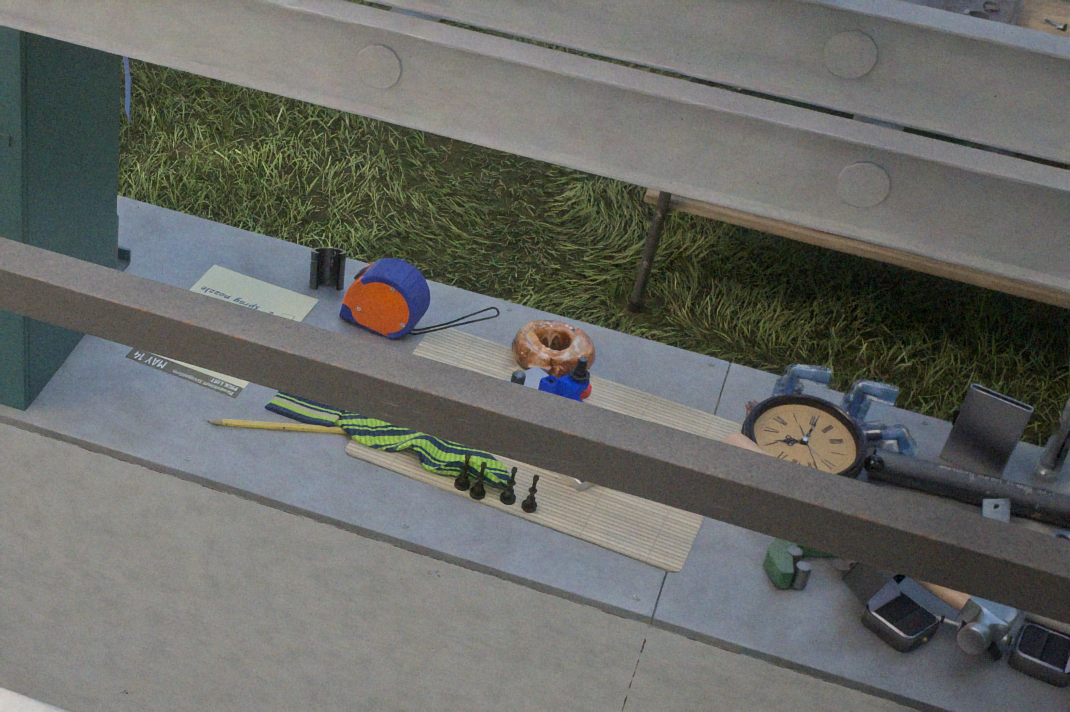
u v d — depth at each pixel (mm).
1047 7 3338
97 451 1894
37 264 1026
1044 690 1692
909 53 1034
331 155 4227
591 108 1101
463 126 1143
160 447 1889
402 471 1877
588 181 4200
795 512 913
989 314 3803
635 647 1770
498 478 1869
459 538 1807
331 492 1850
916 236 1071
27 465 1950
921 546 896
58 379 1966
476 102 1129
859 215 1077
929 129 1046
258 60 1172
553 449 948
